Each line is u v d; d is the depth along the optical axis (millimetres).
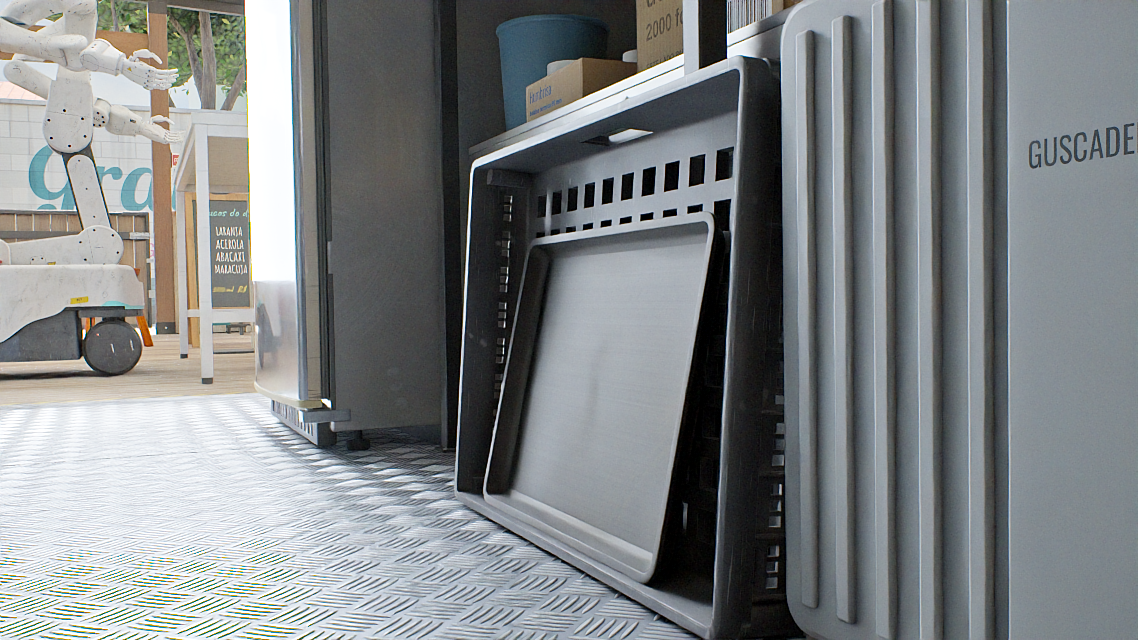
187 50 16202
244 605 816
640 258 957
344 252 1611
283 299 1654
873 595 595
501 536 1038
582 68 1283
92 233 3582
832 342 623
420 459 1551
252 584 878
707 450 845
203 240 3054
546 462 1063
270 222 1716
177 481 1396
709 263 804
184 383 3129
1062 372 468
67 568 942
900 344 569
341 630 751
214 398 2579
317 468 1480
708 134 867
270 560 955
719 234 818
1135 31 430
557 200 1174
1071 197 461
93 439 1845
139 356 3518
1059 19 464
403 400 1655
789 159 658
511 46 1527
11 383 3228
